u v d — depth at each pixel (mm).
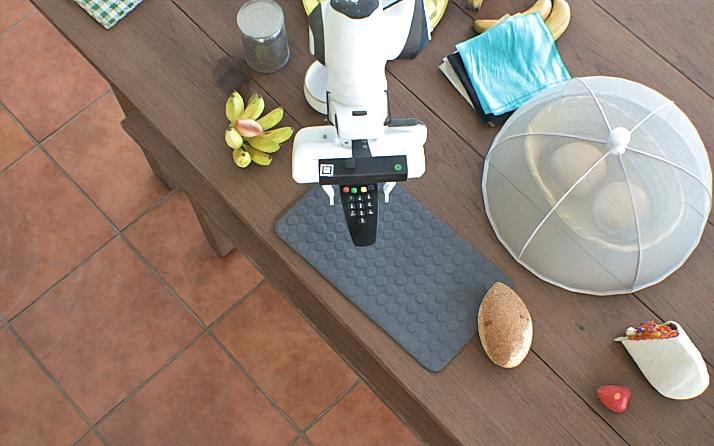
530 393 1502
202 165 1652
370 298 1558
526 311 1512
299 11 1765
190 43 1741
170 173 1978
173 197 2451
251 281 2365
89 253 2397
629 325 1541
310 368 2284
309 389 2266
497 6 1764
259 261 1906
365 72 1392
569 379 1510
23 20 2650
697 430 1479
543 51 1702
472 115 1682
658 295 1559
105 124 2529
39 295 2358
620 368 1515
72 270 2382
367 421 2237
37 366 2293
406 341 1531
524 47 1693
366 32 1364
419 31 1465
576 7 1761
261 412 2247
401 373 1516
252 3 1641
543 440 1475
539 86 1682
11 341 2316
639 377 1510
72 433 2234
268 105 1693
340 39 1370
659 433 1478
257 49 1647
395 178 1390
